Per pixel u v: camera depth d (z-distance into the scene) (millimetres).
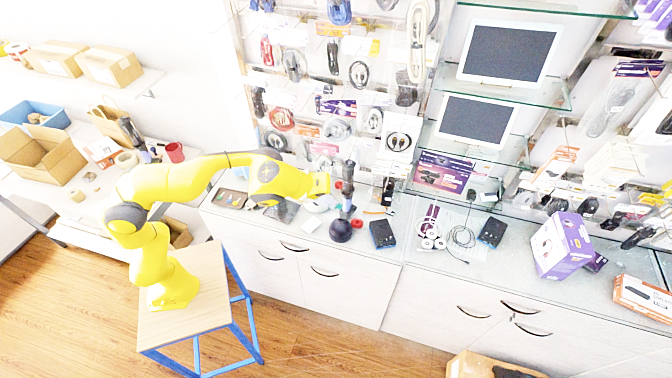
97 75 1466
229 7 1171
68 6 1468
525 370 1673
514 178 1382
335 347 2067
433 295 1498
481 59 970
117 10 1398
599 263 1334
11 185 1774
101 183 1780
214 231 1700
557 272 1259
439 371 1974
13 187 1765
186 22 1333
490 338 1662
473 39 953
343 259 1480
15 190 1751
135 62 1502
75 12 1481
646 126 990
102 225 968
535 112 1141
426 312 1665
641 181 1217
